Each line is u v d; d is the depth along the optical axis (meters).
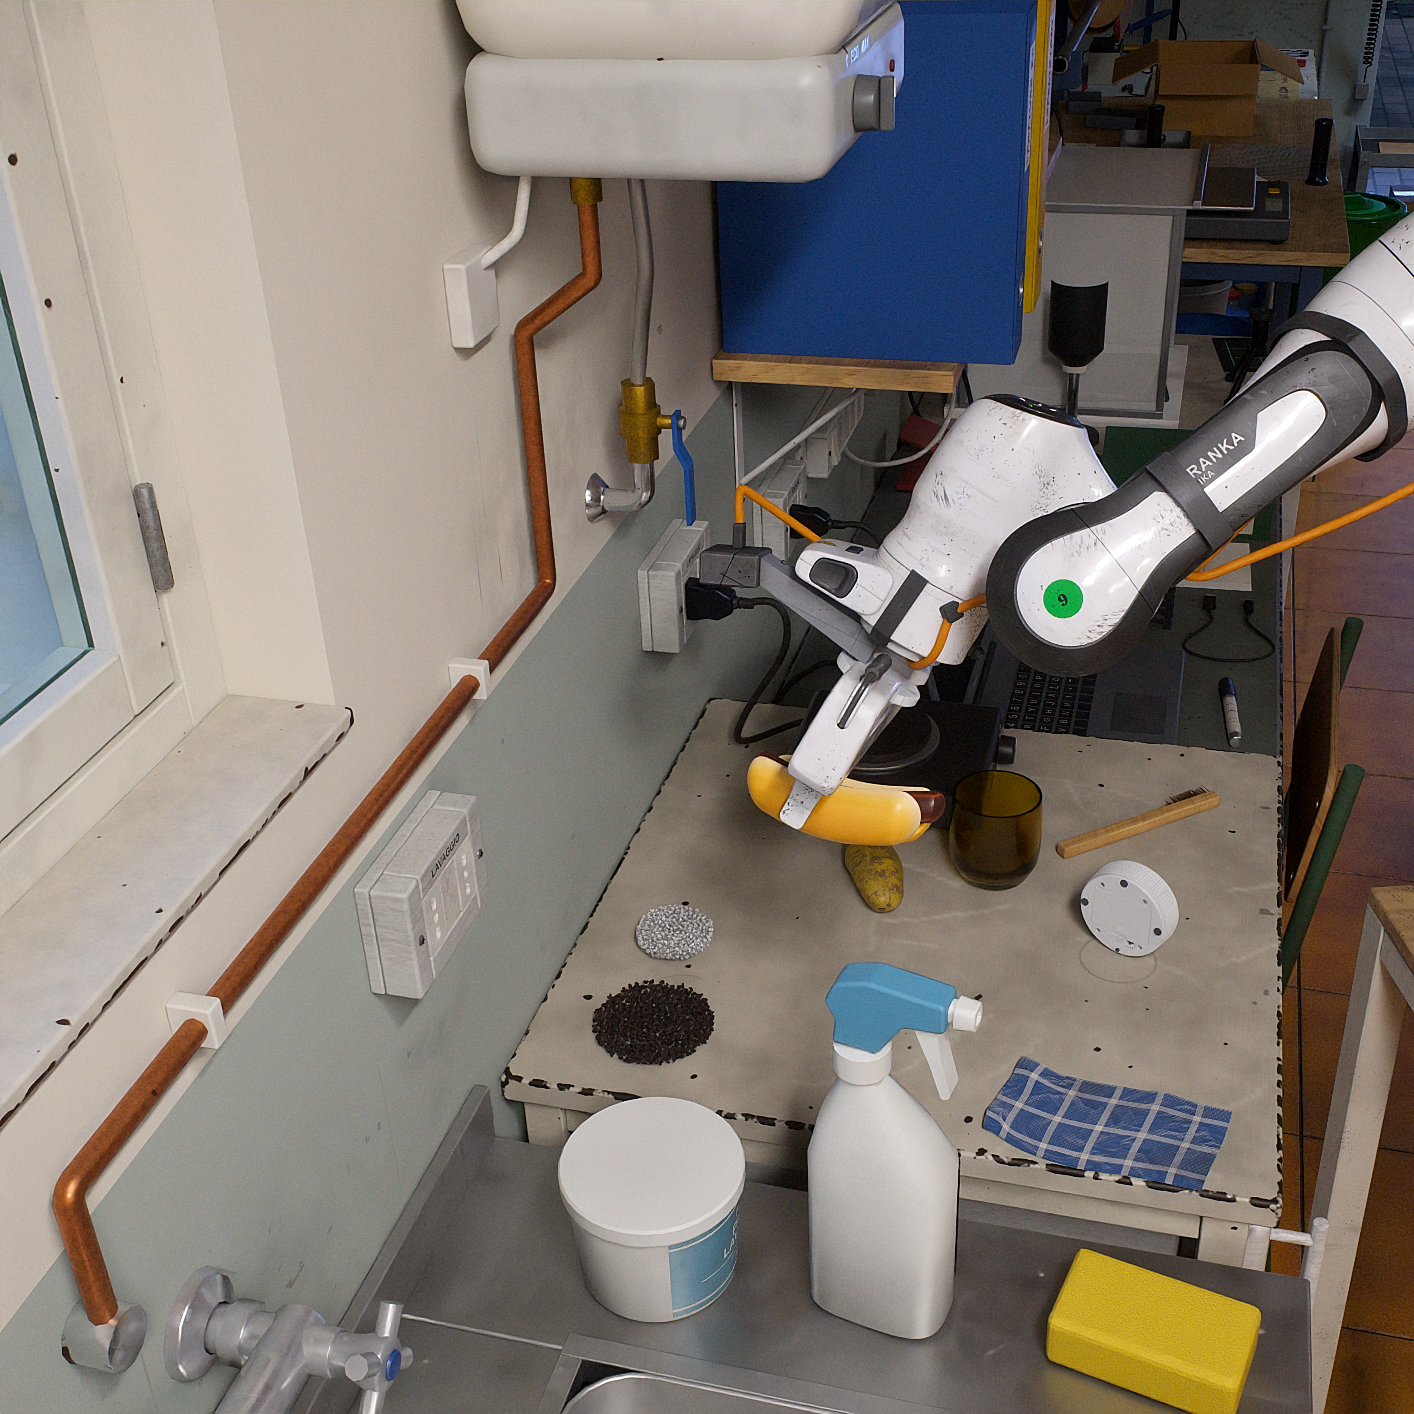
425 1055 1.204
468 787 1.230
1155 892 1.396
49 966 0.816
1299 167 3.668
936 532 1.139
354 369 1.002
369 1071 1.118
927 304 1.648
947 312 1.647
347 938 1.068
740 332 1.709
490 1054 1.325
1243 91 3.808
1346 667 2.158
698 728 1.782
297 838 0.993
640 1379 1.122
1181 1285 1.117
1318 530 1.109
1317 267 3.164
